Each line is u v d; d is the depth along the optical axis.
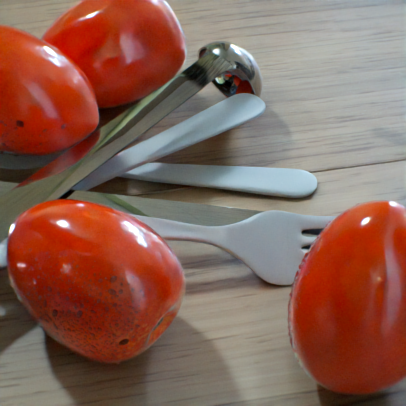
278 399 0.383
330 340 0.356
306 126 0.488
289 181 0.459
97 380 0.391
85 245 0.372
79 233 0.375
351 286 0.350
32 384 0.390
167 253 0.380
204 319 0.410
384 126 0.486
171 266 0.377
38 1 0.562
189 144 0.460
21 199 0.420
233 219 0.431
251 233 0.425
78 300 0.369
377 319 0.350
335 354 0.357
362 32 0.537
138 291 0.368
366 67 0.517
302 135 0.483
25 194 0.422
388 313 0.349
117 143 0.441
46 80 0.425
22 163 0.454
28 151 0.437
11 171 0.470
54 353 0.400
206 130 0.465
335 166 0.468
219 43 0.479
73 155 0.436
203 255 0.433
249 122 0.490
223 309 0.413
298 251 0.425
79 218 0.379
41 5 0.560
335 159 0.472
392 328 0.351
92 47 0.465
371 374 0.359
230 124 0.466
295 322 0.367
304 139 0.481
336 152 0.475
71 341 0.378
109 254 0.369
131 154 0.456
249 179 0.459
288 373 0.391
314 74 0.514
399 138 0.480
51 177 0.428
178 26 0.480
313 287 0.359
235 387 0.387
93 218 0.379
